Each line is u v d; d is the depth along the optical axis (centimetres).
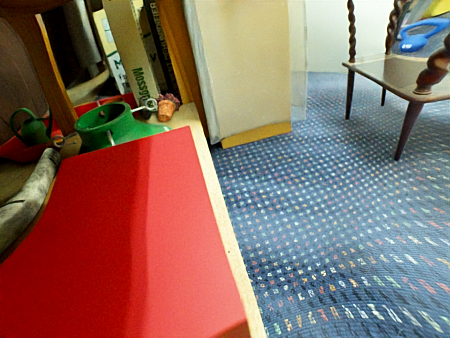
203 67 93.1
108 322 17.5
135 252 22.9
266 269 52.0
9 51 143.5
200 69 110.0
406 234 51.8
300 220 62.8
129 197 30.5
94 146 58.0
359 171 72.6
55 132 140.4
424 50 153.4
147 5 110.1
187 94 95.6
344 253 49.7
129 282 19.5
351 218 58.0
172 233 24.6
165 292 18.3
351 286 44.7
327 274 46.6
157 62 159.8
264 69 84.2
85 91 205.7
